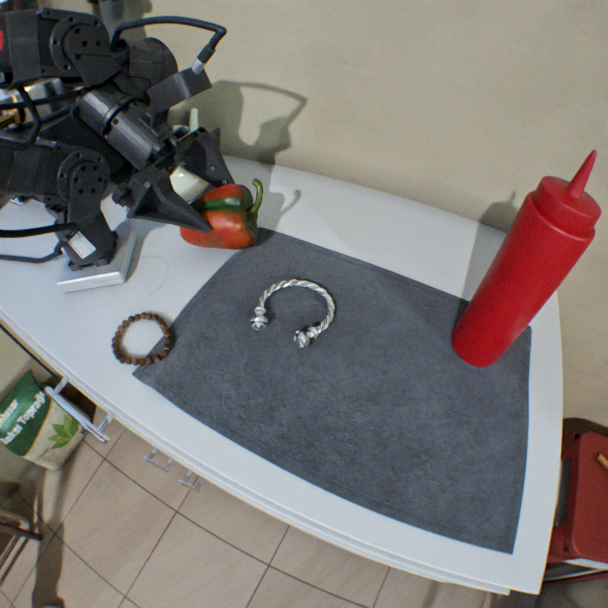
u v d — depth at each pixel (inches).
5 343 29.32
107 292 13.48
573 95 10.20
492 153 14.11
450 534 7.80
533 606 25.87
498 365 11.38
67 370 11.81
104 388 10.59
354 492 8.72
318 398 10.63
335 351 11.78
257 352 11.70
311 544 33.01
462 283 14.13
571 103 10.49
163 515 34.18
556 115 11.23
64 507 32.94
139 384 10.79
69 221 10.89
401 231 16.33
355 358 11.60
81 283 13.15
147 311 12.85
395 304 13.19
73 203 10.67
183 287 13.70
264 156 20.45
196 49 16.13
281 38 14.11
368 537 7.95
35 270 14.42
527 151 13.13
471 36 10.64
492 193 15.61
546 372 11.21
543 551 7.17
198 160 14.19
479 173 15.20
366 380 11.06
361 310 12.97
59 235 11.36
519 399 10.46
